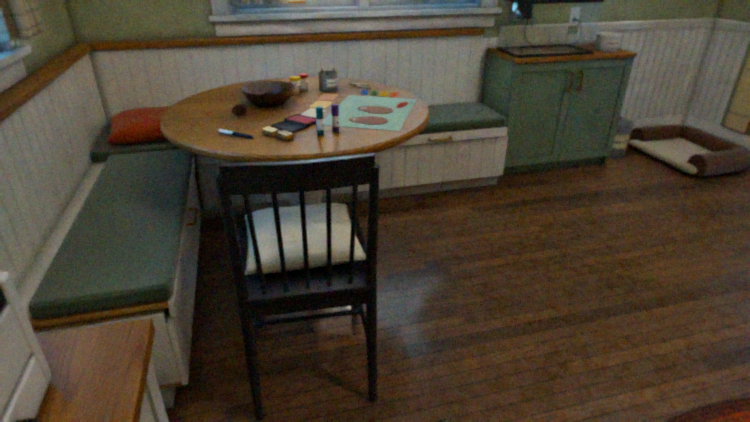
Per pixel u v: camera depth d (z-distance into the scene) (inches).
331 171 47.05
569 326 77.11
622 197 117.06
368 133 67.72
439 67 121.41
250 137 65.51
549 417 62.16
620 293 84.53
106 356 30.76
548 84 118.00
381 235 101.19
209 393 65.28
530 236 101.09
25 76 73.49
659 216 108.85
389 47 115.86
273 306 55.92
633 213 110.03
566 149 128.32
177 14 103.51
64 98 82.67
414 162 111.50
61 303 53.79
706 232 102.80
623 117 146.48
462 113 114.93
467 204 113.55
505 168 128.04
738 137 136.34
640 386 66.62
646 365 69.97
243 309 54.75
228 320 78.02
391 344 73.46
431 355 71.52
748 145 133.77
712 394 65.47
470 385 66.65
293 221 62.24
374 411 62.86
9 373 24.26
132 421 26.67
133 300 55.78
